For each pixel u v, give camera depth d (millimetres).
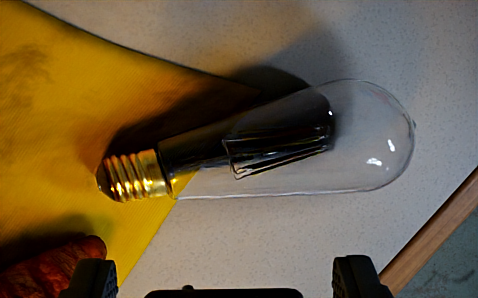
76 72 317
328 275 376
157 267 344
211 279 354
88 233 329
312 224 369
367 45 365
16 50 307
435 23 377
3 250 317
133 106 327
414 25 372
